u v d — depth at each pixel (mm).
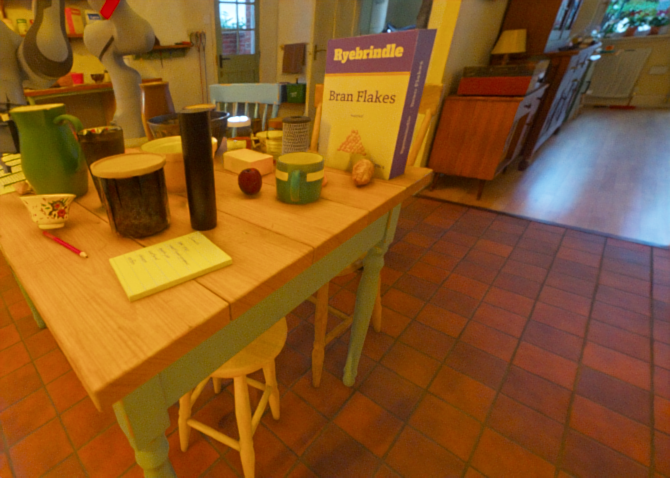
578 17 4779
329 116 752
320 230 518
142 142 1179
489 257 1704
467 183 2612
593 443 901
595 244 1738
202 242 493
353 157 737
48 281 446
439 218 2124
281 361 1219
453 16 1949
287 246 482
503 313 1350
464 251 1769
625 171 2593
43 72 702
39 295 419
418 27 2286
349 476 873
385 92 635
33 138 645
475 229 1967
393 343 1255
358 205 591
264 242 497
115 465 940
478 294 1462
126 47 1121
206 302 383
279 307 560
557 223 1953
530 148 2667
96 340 342
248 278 419
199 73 4017
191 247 482
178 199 682
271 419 1026
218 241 511
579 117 4345
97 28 1102
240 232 532
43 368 1271
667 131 3480
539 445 906
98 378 299
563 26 2613
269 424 1013
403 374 1133
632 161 2776
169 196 702
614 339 1197
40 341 1402
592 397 1014
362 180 653
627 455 870
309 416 1026
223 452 950
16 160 1097
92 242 539
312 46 3468
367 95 665
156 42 3389
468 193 2439
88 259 491
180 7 3581
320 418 1018
